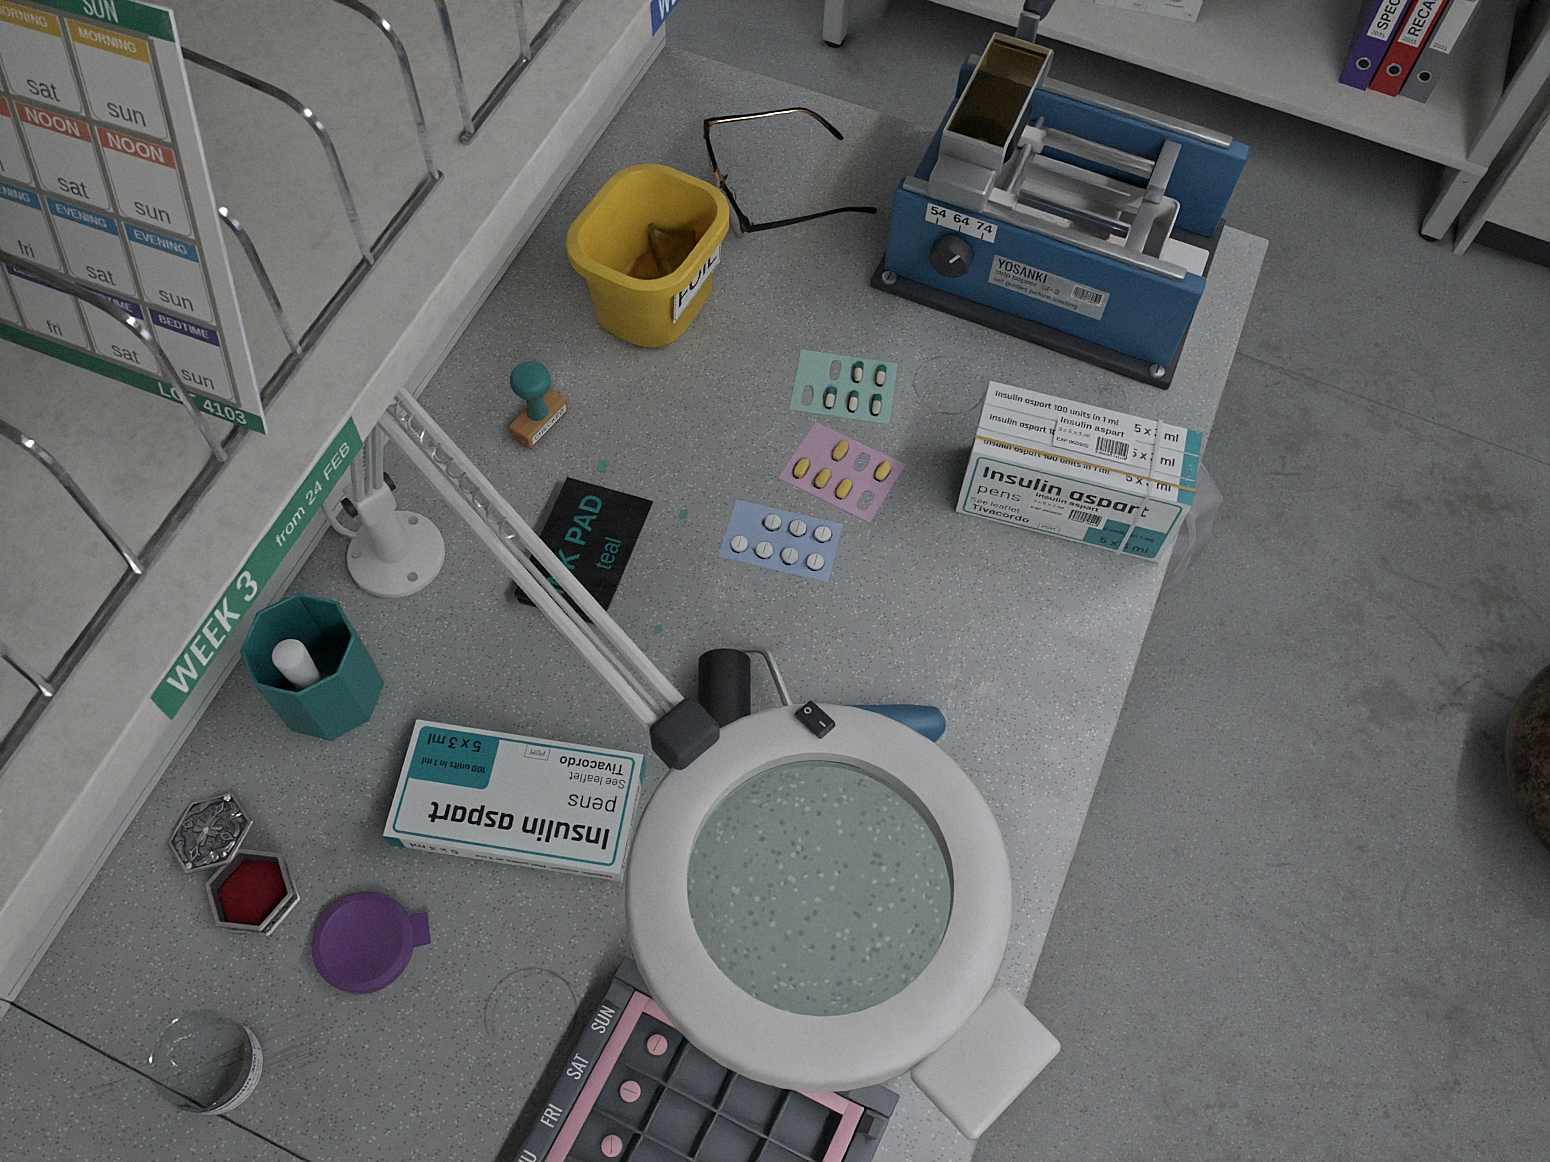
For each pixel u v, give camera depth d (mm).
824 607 1000
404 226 536
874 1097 813
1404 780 1921
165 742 909
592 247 1074
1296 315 2339
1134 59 2375
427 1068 834
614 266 1123
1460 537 2125
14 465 481
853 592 1007
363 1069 833
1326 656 2015
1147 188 1083
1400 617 2051
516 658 973
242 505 475
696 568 1013
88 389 498
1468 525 2136
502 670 968
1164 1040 1736
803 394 1094
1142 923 1811
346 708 913
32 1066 825
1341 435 2215
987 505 1021
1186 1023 1748
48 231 445
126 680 441
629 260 1142
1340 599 2063
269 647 917
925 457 1067
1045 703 967
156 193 412
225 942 868
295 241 535
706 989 571
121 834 897
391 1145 811
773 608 999
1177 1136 1679
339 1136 813
